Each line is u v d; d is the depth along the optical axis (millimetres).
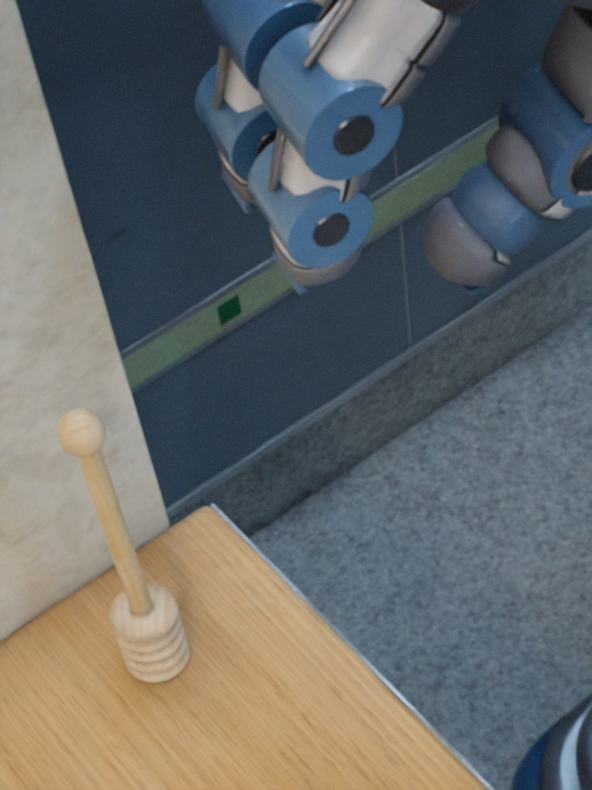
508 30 1398
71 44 1134
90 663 514
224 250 1358
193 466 1516
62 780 492
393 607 1576
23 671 516
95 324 461
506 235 416
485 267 421
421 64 339
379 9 332
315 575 1608
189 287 1360
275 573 526
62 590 529
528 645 1535
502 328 1679
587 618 1543
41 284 439
